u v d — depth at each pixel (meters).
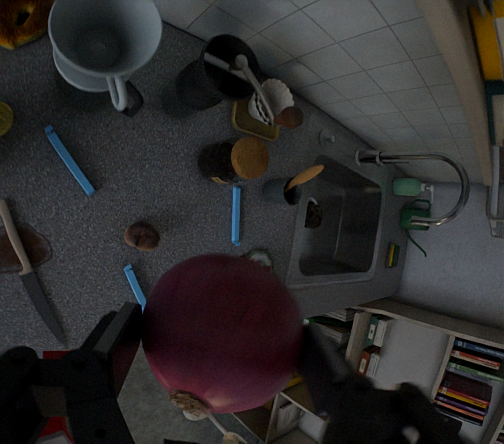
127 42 0.257
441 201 1.168
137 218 0.421
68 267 0.353
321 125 0.703
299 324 0.107
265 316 0.095
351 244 1.073
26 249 0.309
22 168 0.295
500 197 0.947
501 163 0.734
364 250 1.029
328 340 0.104
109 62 0.259
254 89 0.341
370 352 1.154
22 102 0.280
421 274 1.207
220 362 0.085
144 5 0.227
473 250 1.026
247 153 0.404
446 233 1.135
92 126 0.355
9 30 0.227
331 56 0.450
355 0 0.296
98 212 0.378
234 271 0.105
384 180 0.999
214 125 0.496
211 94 0.328
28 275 0.309
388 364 1.243
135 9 0.230
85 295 0.372
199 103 0.363
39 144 0.307
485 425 0.791
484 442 0.698
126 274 0.411
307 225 0.847
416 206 1.267
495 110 0.245
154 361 0.092
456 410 0.774
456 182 1.095
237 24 0.397
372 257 1.002
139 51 0.248
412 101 0.537
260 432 1.516
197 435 1.615
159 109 0.422
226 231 0.541
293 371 0.101
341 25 0.358
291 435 1.512
